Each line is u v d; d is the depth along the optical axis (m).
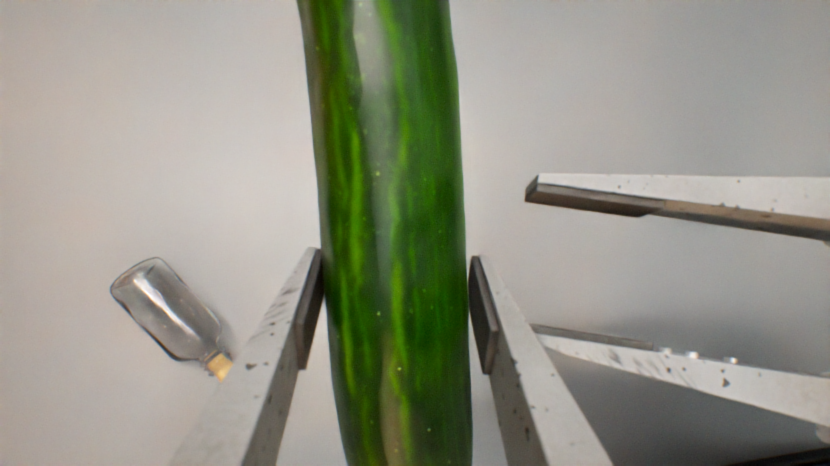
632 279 0.416
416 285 0.105
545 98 0.415
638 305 0.415
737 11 0.453
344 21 0.093
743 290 0.433
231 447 0.068
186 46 0.369
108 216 0.352
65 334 0.342
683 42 0.441
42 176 0.347
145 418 0.346
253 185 0.370
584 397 0.402
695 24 0.444
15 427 0.333
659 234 0.424
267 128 0.375
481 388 0.388
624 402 0.407
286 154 0.376
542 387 0.084
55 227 0.346
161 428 0.347
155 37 0.366
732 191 0.113
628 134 0.426
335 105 0.098
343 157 0.099
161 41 0.366
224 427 0.072
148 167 0.358
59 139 0.350
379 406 0.109
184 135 0.364
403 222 0.101
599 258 0.413
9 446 0.332
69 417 0.339
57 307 0.342
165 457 0.347
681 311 0.422
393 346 0.106
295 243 0.372
